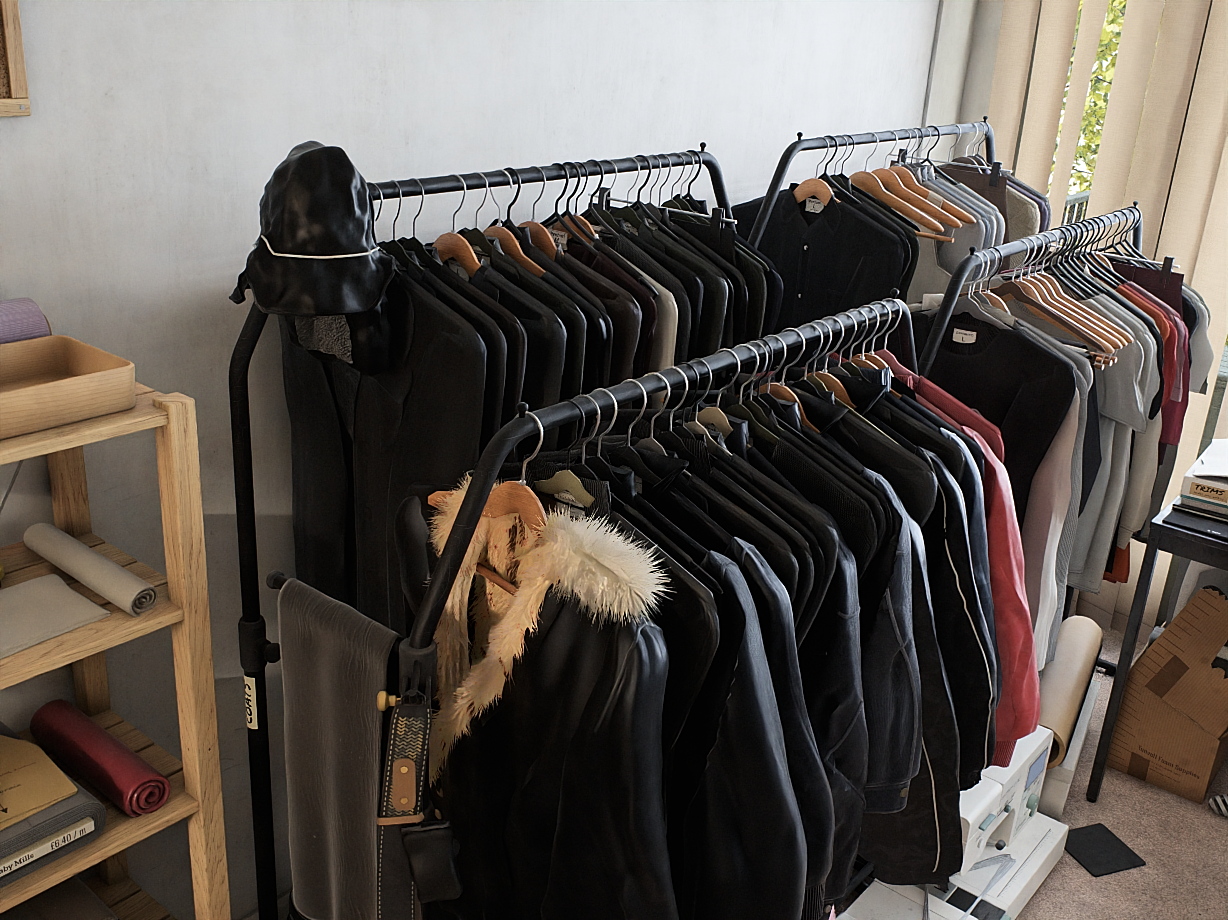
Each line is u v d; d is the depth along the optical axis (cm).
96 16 160.8
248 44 179.3
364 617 137.7
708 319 212.6
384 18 197.0
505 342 169.6
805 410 181.5
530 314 180.4
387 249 180.0
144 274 176.4
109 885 194.5
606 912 140.4
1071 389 224.3
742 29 274.4
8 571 162.1
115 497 182.8
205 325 186.7
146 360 180.5
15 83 153.6
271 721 220.2
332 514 195.9
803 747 150.2
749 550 144.6
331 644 139.9
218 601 203.3
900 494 177.5
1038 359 227.1
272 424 201.9
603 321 186.6
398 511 155.3
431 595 131.2
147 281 177.0
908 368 213.0
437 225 218.4
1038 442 231.0
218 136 179.6
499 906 167.6
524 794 147.5
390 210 208.9
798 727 148.7
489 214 227.9
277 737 222.5
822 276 273.9
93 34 161.1
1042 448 231.3
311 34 187.1
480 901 170.9
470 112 217.1
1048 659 249.3
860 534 163.2
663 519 144.4
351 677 139.0
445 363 170.0
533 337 180.2
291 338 179.3
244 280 162.1
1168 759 296.9
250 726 182.7
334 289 161.4
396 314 174.0
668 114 261.9
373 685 137.2
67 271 167.3
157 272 177.9
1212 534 261.0
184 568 153.2
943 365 239.0
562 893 145.0
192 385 187.8
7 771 158.8
